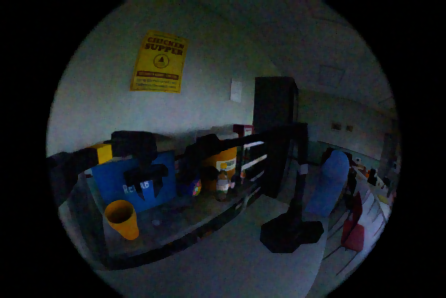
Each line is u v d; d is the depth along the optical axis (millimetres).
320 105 3077
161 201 528
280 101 1470
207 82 1041
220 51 1031
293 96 1329
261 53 1680
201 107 1070
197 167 427
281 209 545
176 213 494
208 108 1135
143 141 231
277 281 162
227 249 326
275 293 112
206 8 629
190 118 1011
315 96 3129
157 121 790
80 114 283
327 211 1008
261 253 299
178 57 725
